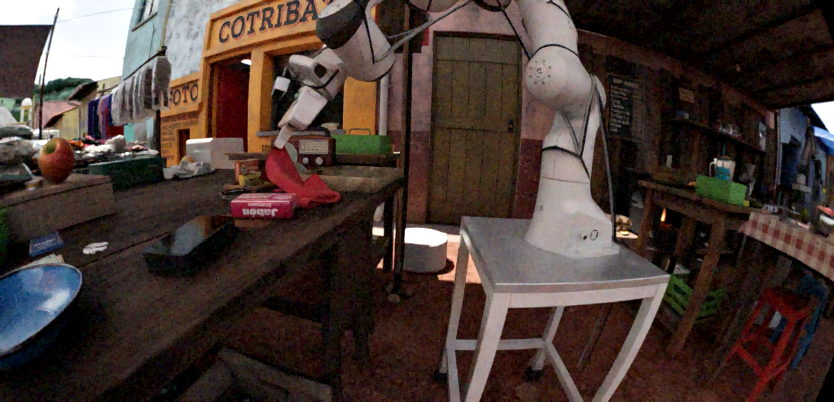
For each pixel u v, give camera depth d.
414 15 1.136
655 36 1.576
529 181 2.462
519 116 2.407
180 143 3.369
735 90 1.459
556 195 0.468
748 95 1.236
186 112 3.118
